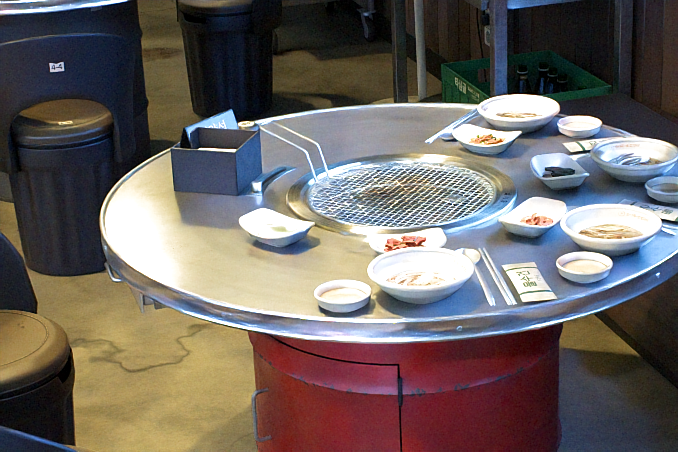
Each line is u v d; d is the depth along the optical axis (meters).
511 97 3.328
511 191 2.913
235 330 4.069
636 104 4.262
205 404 3.705
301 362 2.823
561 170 2.964
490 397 2.810
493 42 4.304
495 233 2.748
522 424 2.880
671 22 4.221
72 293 4.330
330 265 2.649
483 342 2.764
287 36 6.726
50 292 4.343
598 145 3.014
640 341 3.757
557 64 4.835
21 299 3.245
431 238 2.688
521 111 3.304
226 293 2.561
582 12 4.738
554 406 2.988
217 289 2.578
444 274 2.541
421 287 2.439
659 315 3.641
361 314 2.466
